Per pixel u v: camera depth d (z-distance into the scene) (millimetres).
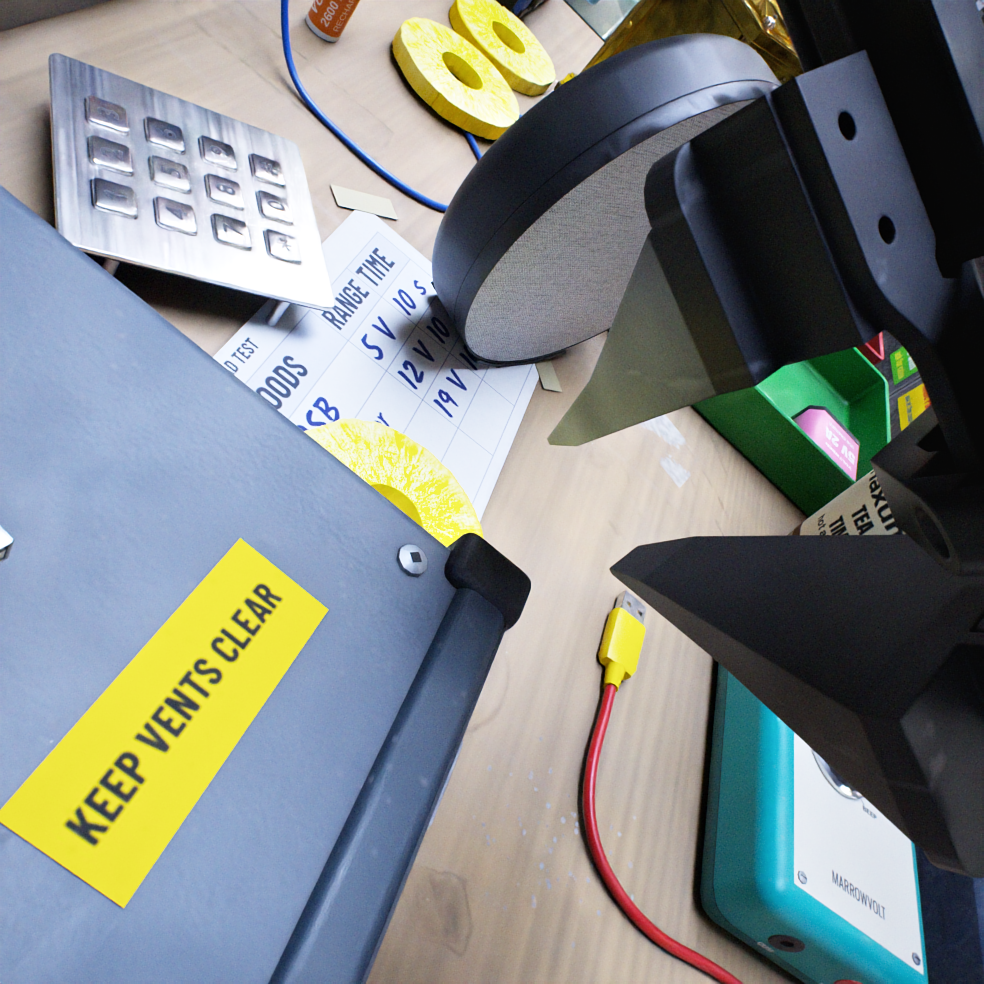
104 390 131
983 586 126
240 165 307
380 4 484
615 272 343
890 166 94
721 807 297
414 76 446
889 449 113
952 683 114
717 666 358
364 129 406
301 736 121
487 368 366
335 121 394
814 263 93
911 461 106
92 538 117
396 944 216
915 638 121
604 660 313
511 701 280
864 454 532
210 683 117
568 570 332
